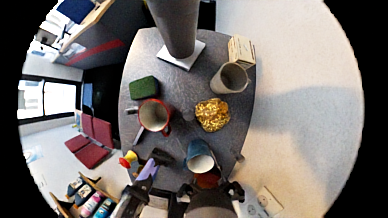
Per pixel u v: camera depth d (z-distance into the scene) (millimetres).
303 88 77
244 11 210
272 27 111
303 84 76
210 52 229
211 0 832
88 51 424
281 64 128
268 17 104
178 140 257
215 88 202
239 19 282
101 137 714
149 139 255
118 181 430
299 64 76
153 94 210
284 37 89
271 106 173
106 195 196
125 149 259
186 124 252
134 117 246
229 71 191
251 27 210
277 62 140
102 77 1048
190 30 113
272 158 131
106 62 849
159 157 225
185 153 263
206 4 911
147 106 182
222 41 224
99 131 705
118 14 259
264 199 82
